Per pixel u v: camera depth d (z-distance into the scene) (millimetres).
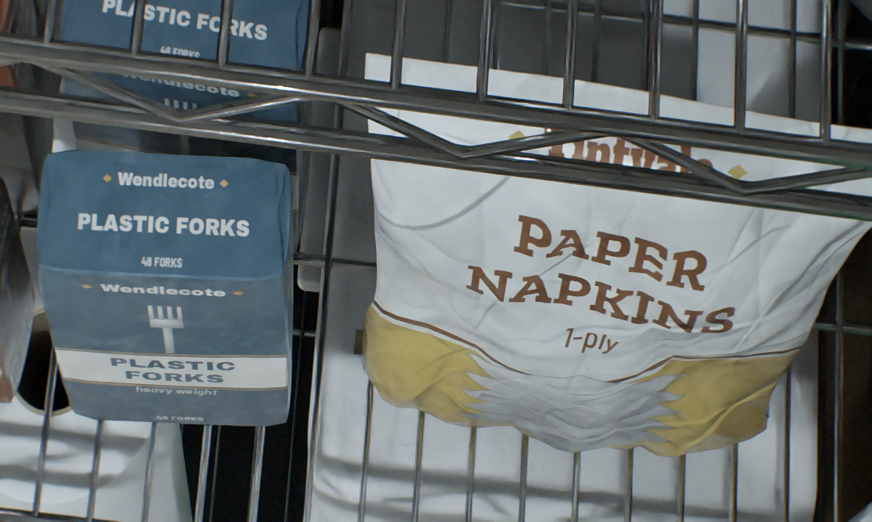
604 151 726
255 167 799
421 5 1106
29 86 869
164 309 808
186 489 1203
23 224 940
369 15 1103
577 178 585
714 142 560
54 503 1015
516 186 744
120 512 1062
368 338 873
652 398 861
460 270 780
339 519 1037
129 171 795
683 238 746
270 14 817
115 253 785
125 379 869
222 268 786
